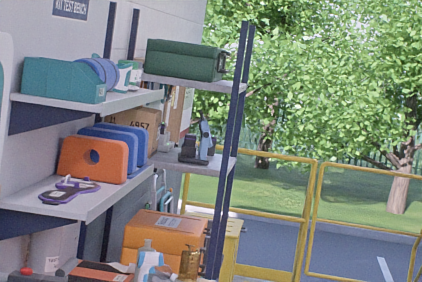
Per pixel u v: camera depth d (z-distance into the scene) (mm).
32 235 3137
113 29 4011
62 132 3471
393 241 15001
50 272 3142
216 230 4034
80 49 3554
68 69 2774
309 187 7782
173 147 4530
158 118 4168
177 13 6166
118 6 4246
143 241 4137
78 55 3537
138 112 4060
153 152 4173
